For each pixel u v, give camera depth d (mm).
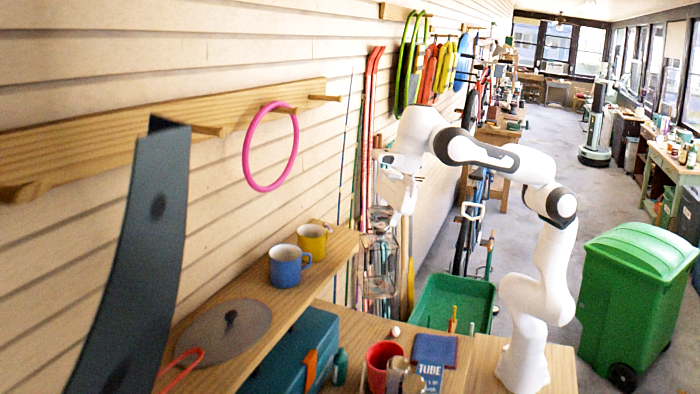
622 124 6182
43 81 413
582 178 5387
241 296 710
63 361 493
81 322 495
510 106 5402
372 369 810
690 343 2094
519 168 1085
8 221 414
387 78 1763
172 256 166
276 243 933
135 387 161
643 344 1689
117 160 481
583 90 11571
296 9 996
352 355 922
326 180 1243
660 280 1698
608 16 9916
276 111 834
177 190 168
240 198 788
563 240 1120
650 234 2095
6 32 388
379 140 1672
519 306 1055
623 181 5419
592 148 6034
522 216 3930
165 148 160
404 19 1837
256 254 845
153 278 158
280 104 853
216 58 705
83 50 446
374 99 1585
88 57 452
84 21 441
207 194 688
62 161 424
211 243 691
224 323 630
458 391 871
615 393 1694
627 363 1720
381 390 814
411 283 2125
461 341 1067
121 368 153
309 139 1116
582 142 7493
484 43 4744
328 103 1235
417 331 1077
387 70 1765
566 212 1083
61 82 431
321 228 970
